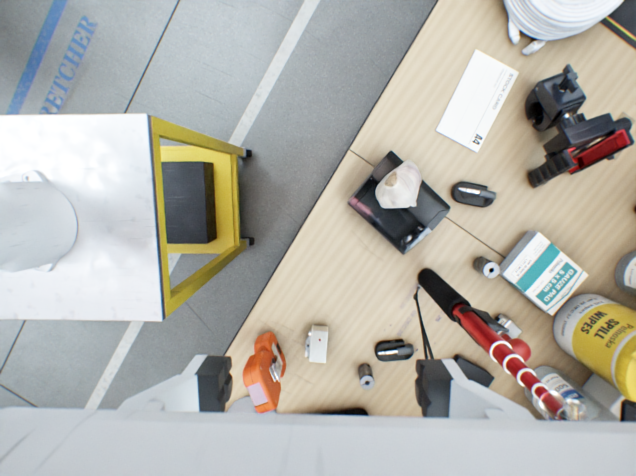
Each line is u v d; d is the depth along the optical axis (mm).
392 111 530
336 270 573
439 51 515
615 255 550
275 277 579
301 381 606
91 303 665
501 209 546
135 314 665
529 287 534
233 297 1494
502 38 508
